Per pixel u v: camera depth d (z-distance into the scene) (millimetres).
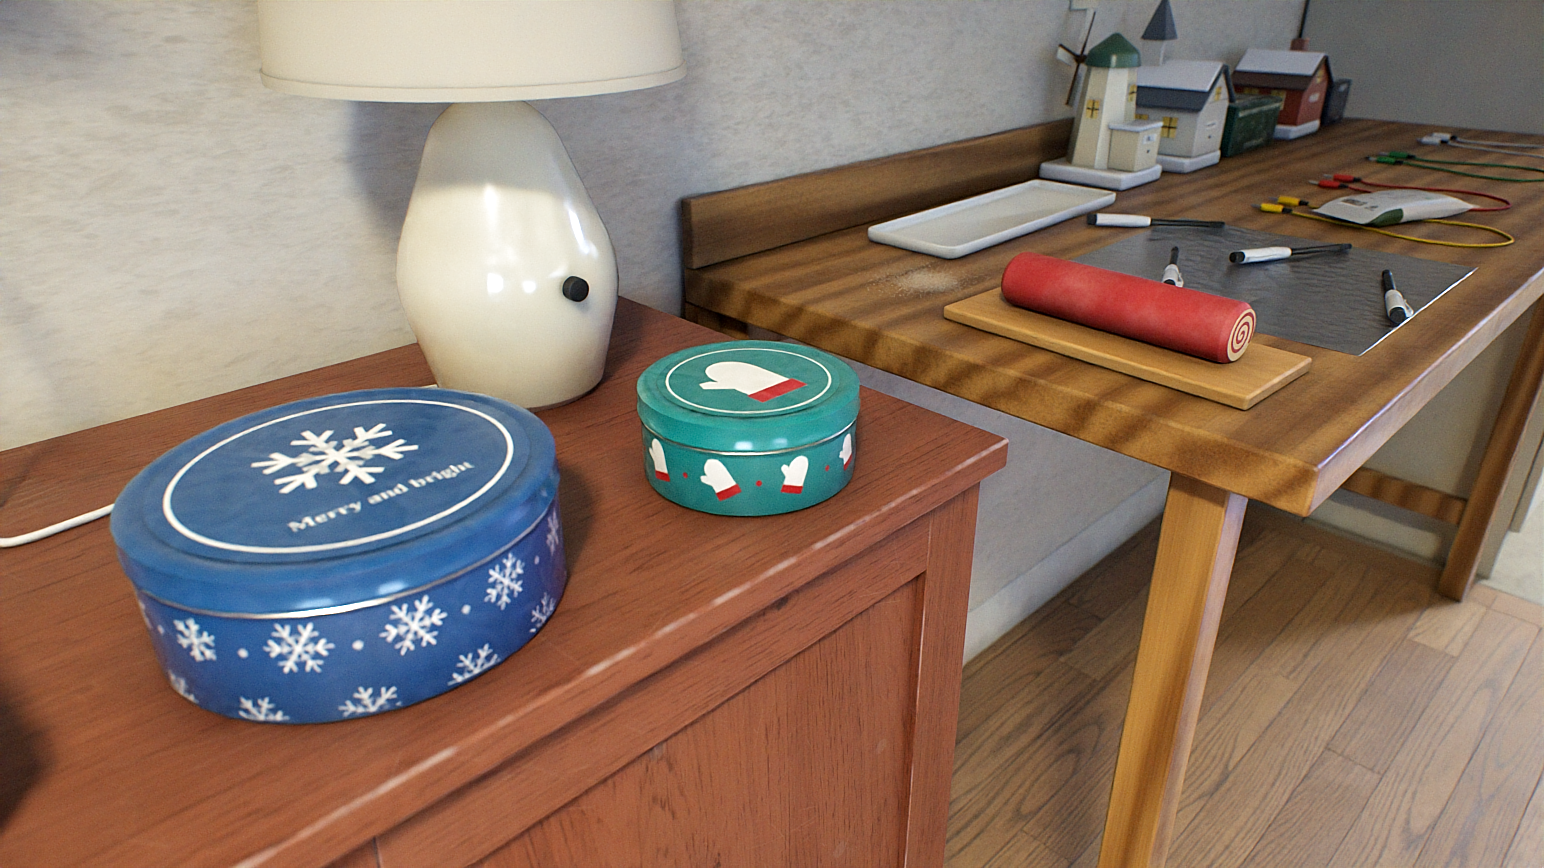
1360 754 1597
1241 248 1084
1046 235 1136
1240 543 2155
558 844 502
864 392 736
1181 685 785
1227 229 1157
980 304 880
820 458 573
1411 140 1673
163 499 443
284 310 767
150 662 459
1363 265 1026
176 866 358
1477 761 1586
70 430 692
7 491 602
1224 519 718
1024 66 1360
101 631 480
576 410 707
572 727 472
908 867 792
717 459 558
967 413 1539
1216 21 1721
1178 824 1467
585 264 670
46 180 641
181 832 372
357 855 406
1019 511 1771
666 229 1006
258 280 747
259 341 761
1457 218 1200
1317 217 1197
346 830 384
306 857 375
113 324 691
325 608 396
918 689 712
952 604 708
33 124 628
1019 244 1102
